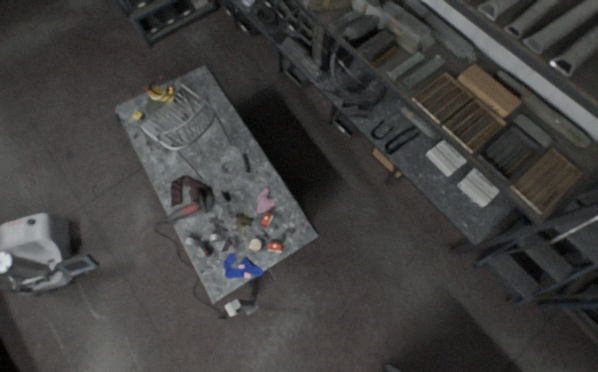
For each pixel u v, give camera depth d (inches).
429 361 116.62
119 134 147.66
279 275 126.47
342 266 128.19
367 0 105.73
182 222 101.40
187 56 164.66
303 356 116.41
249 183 106.59
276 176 107.68
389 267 128.40
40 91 155.27
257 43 168.64
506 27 64.26
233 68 162.47
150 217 133.88
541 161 91.91
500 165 90.80
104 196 136.79
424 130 129.10
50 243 118.25
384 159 140.99
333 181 141.30
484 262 121.48
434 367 115.95
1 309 120.11
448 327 120.84
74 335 117.44
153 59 163.55
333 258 129.25
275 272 126.85
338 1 110.03
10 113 150.55
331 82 138.87
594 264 102.57
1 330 117.57
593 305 101.45
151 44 167.03
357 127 131.48
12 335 117.05
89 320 119.34
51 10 174.18
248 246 99.08
